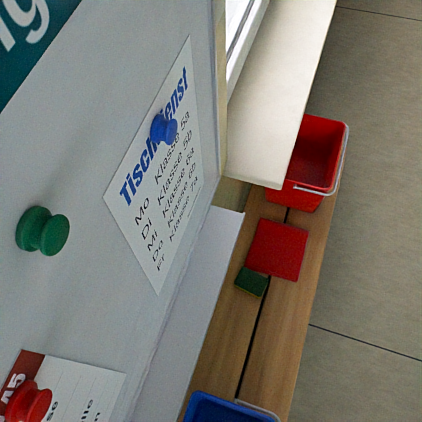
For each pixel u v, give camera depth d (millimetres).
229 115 982
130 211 390
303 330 1176
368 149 1989
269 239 1304
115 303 423
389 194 1868
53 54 220
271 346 1160
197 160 592
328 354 1562
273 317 1198
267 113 979
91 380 413
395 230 1784
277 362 1139
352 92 2163
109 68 281
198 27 439
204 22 454
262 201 1379
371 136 2024
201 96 524
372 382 1509
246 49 977
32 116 217
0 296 233
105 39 266
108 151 314
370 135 2027
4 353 252
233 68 898
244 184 1384
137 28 305
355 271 1708
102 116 290
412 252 1734
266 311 1207
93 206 315
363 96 2146
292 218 1344
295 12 1143
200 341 653
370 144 2002
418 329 1587
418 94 2133
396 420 1448
